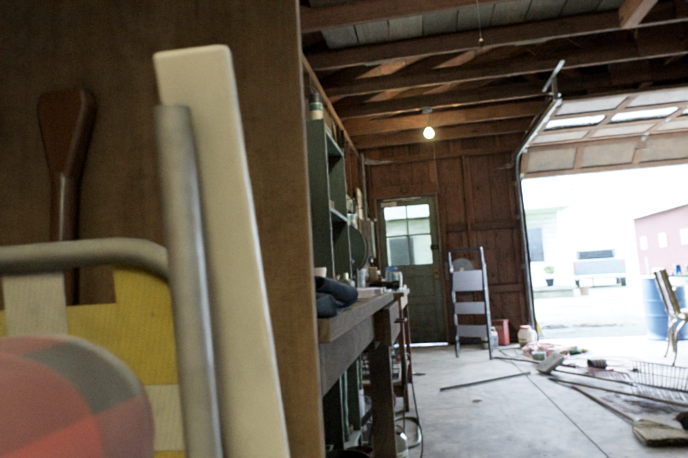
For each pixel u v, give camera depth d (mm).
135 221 665
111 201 674
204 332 297
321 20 3274
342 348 957
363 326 1283
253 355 350
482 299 6567
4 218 701
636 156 6119
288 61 647
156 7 689
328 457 1590
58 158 657
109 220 672
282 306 619
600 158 6189
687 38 4008
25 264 399
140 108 679
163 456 402
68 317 408
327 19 3267
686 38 4009
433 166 6839
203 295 298
